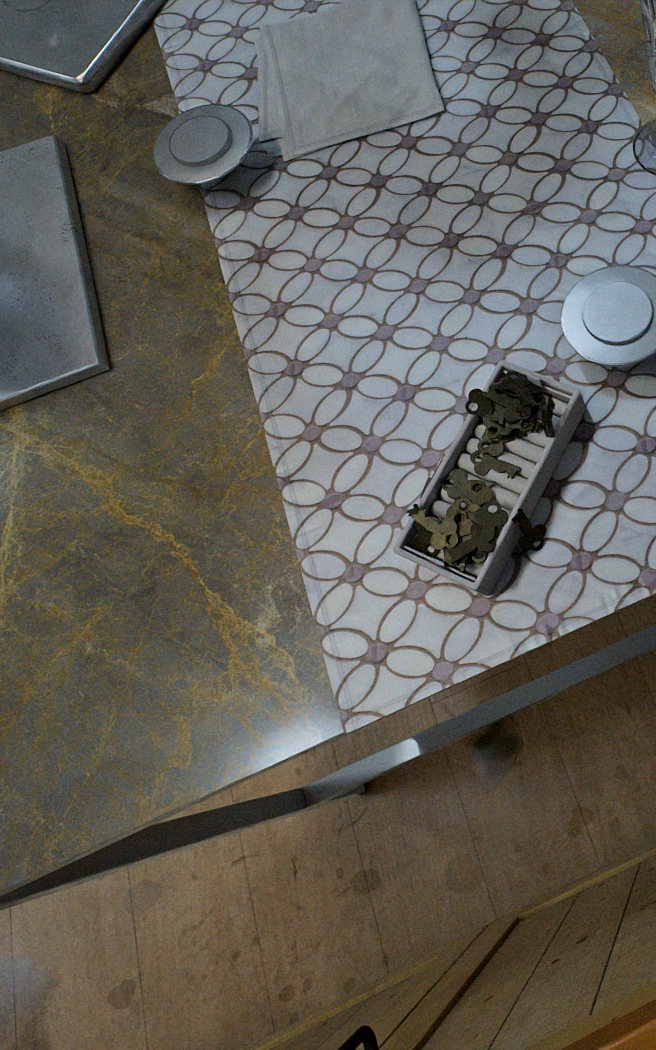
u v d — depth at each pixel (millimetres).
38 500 570
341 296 620
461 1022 682
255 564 542
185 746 499
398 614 521
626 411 567
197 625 528
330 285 625
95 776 496
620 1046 439
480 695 1279
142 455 579
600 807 1205
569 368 583
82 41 725
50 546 556
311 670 512
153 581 542
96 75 717
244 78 717
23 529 563
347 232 644
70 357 599
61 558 552
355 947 1154
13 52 724
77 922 1194
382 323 608
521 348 592
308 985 1141
